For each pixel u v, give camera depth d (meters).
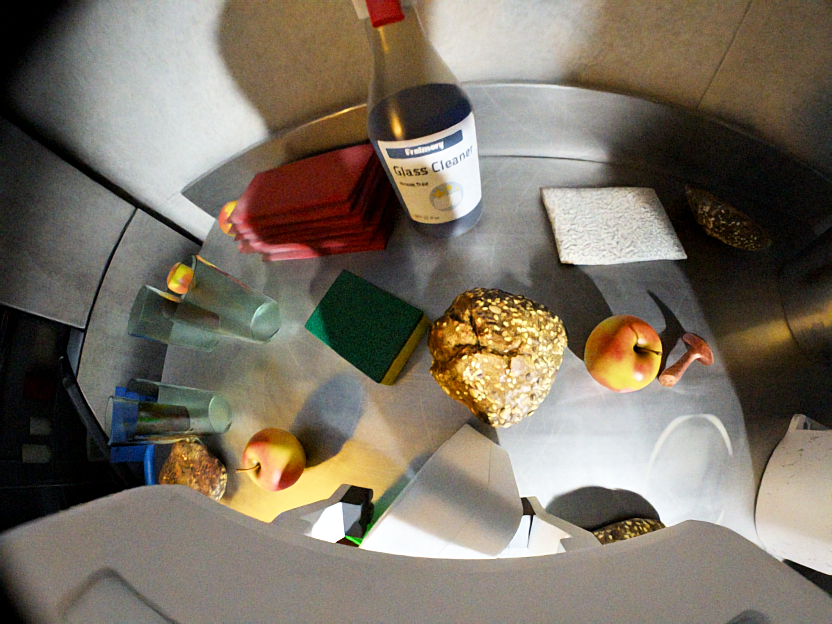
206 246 0.336
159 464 0.227
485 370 0.171
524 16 0.117
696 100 0.142
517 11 0.113
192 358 0.264
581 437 0.180
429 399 0.205
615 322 0.153
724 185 0.213
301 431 0.212
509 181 0.258
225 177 0.264
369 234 0.234
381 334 0.192
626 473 0.165
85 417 0.160
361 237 0.236
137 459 0.256
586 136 0.221
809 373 0.142
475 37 0.143
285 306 0.254
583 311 0.207
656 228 0.207
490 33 0.137
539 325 0.174
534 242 0.232
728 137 0.149
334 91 0.193
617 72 0.150
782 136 0.115
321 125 0.218
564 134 0.225
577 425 0.183
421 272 0.238
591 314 0.205
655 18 0.082
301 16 0.099
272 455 0.158
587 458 0.175
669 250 0.199
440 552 0.067
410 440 0.198
